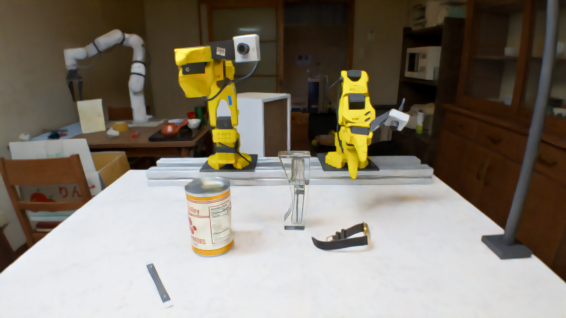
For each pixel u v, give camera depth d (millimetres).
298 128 5456
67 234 546
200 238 473
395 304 379
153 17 3711
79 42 2446
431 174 744
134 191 739
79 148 1252
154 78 3970
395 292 400
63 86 2273
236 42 446
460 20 2010
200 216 459
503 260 449
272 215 613
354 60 3836
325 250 496
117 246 512
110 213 629
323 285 418
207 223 462
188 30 3760
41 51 2004
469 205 636
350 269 449
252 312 373
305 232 550
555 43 358
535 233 1271
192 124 1911
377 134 3769
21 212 1263
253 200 681
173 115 4132
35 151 1247
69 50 1842
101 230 562
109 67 2952
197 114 2026
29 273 433
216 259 478
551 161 1174
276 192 721
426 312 363
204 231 467
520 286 390
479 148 1717
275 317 365
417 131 2673
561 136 1201
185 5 3659
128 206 660
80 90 1942
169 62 3897
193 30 3760
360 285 416
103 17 2790
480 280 410
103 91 2859
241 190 736
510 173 1452
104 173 1351
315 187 747
